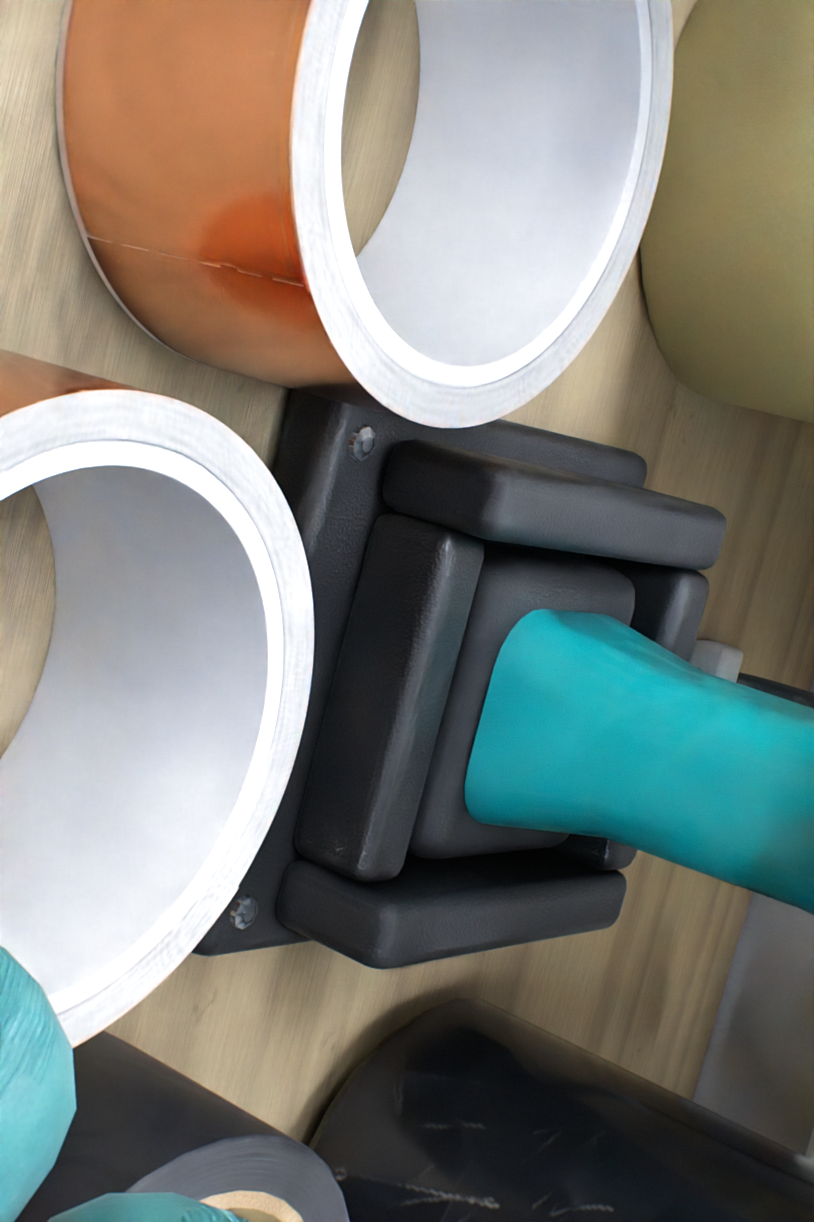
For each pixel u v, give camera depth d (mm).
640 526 365
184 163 263
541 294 316
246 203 258
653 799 336
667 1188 367
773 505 505
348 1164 392
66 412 230
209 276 273
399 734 335
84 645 300
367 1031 416
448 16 330
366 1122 394
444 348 306
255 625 274
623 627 371
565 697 344
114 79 267
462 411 296
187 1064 367
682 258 408
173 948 276
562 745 344
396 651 335
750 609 511
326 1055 405
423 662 334
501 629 348
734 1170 371
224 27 254
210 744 284
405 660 334
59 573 301
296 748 286
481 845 364
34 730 303
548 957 474
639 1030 530
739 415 475
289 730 284
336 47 250
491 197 331
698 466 465
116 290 293
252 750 279
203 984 364
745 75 392
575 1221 366
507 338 308
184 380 313
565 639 349
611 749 341
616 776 340
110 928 272
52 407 228
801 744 327
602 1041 513
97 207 279
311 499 329
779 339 405
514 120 328
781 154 386
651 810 337
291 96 247
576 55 316
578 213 320
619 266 321
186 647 286
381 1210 384
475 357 302
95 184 277
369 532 342
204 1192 300
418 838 352
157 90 262
